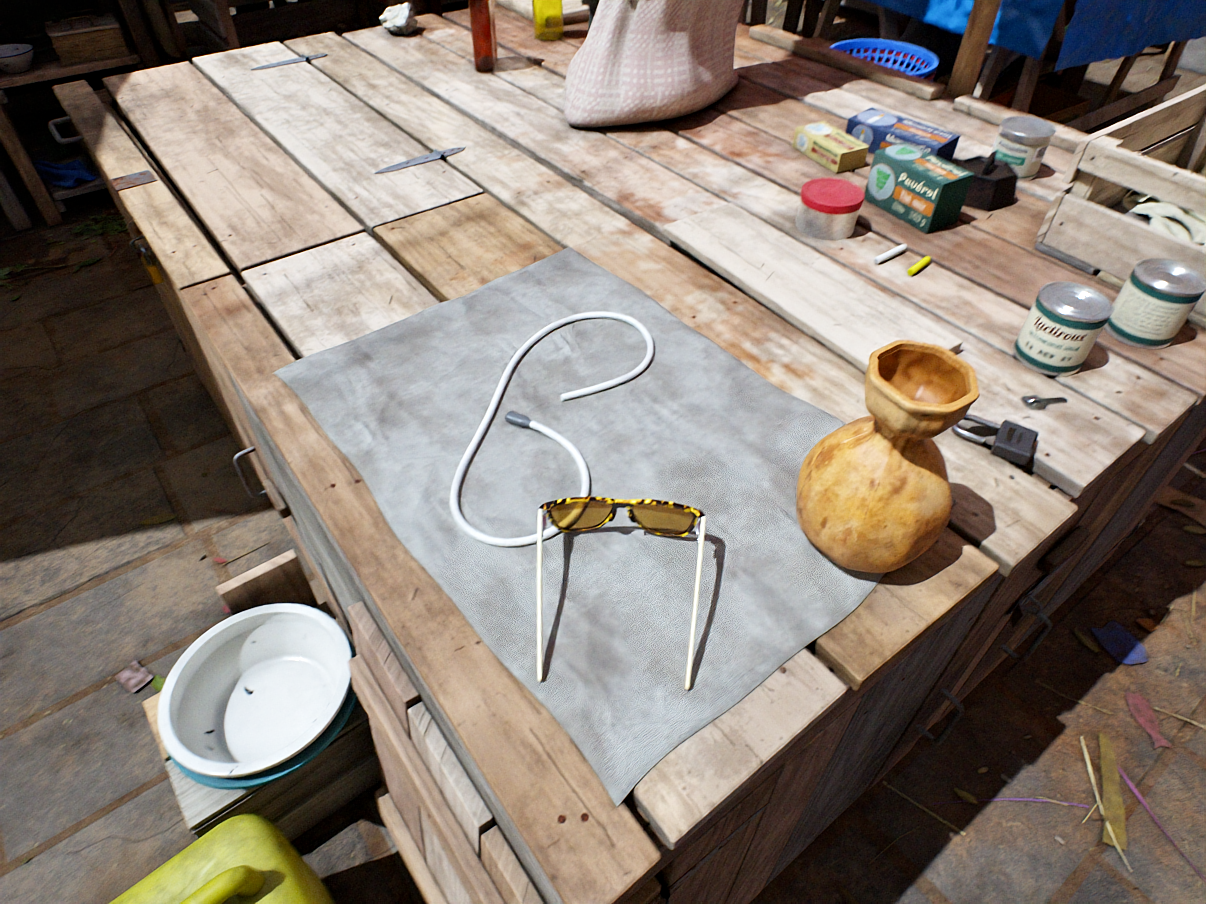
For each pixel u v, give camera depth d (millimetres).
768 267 1007
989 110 1395
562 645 619
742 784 546
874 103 1471
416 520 713
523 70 1596
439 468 763
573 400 837
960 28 2418
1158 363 891
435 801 800
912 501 593
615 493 740
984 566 679
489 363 884
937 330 907
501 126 1382
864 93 1510
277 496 1249
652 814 528
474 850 767
